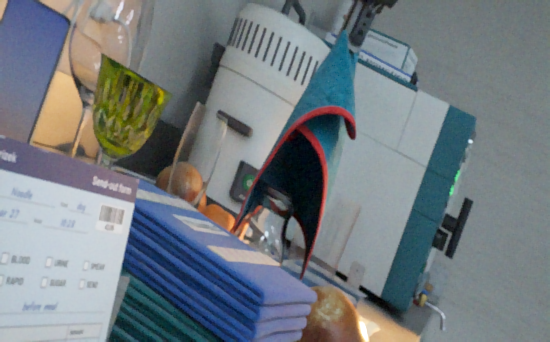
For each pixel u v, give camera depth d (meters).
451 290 2.673
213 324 0.456
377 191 1.469
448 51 2.753
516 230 2.624
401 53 1.669
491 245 2.645
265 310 0.454
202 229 0.519
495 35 2.707
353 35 0.660
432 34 2.777
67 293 0.299
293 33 1.285
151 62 1.307
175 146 1.486
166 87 1.394
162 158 1.448
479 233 2.661
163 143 1.429
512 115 2.663
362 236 1.470
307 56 1.297
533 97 2.647
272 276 0.501
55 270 0.289
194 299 0.461
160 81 1.363
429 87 2.762
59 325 0.298
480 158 2.683
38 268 0.280
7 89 0.744
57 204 0.284
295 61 1.288
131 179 0.327
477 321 2.637
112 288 0.327
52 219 0.283
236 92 1.295
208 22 1.471
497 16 2.711
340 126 0.653
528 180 2.627
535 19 2.670
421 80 2.774
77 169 0.291
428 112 1.452
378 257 1.456
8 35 0.744
